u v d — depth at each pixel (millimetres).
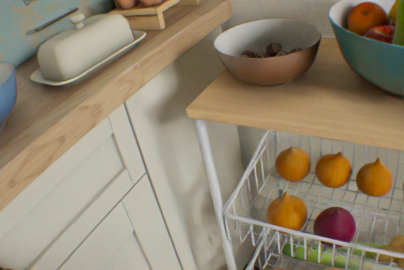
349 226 595
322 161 729
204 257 875
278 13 734
